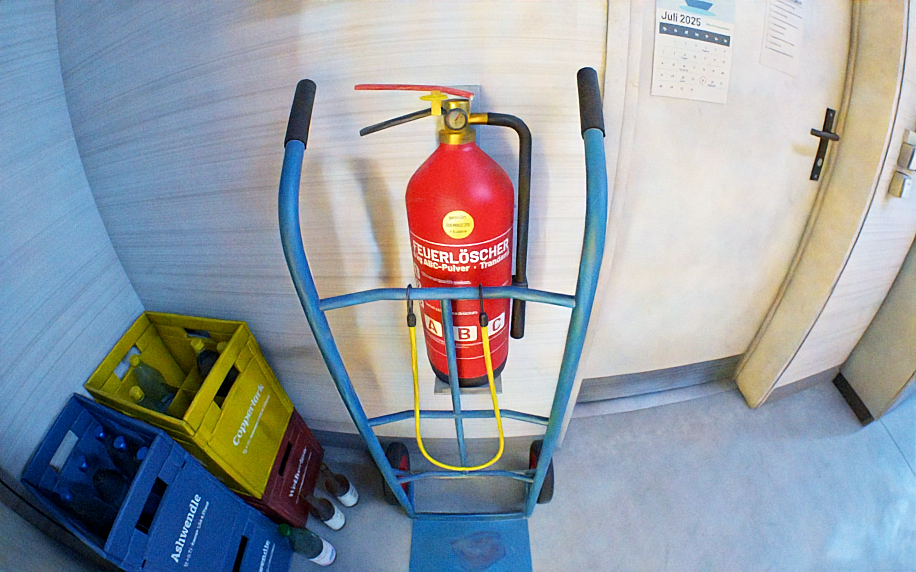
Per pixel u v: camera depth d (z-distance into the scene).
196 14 0.395
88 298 0.513
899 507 0.425
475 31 0.455
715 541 0.658
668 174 0.758
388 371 0.804
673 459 0.944
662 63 0.629
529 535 0.782
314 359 0.786
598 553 0.710
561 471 0.964
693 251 0.869
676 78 0.643
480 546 0.754
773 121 0.681
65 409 0.348
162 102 0.462
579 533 0.773
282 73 0.467
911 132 0.467
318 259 0.640
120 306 0.622
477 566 0.700
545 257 0.649
